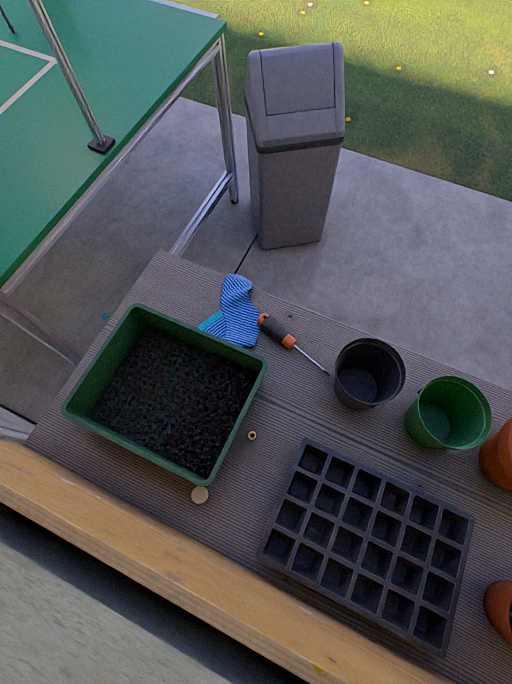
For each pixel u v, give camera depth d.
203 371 0.770
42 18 0.775
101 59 1.225
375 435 0.725
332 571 0.635
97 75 1.192
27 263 0.970
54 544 0.474
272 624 0.415
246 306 0.836
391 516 0.626
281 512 0.671
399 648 0.594
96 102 1.140
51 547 0.464
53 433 0.732
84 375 0.683
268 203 1.632
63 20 1.314
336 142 1.394
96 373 0.709
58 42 0.825
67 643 0.306
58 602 0.349
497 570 0.635
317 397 0.756
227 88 1.505
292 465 0.657
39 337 1.102
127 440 0.679
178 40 1.263
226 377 0.749
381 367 0.726
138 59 1.223
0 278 0.895
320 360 0.787
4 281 0.908
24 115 1.119
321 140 1.380
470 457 0.708
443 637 0.559
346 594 0.583
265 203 1.629
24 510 0.421
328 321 0.823
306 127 1.340
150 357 0.779
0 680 0.233
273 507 0.676
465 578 0.631
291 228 1.814
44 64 1.216
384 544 0.608
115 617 0.367
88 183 1.026
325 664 0.375
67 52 1.241
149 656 0.336
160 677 0.317
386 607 0.615
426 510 0.662
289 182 1.543
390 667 0.480
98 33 1.282
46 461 0.683
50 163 1.040
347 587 0.590
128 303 0.845
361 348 0.706
